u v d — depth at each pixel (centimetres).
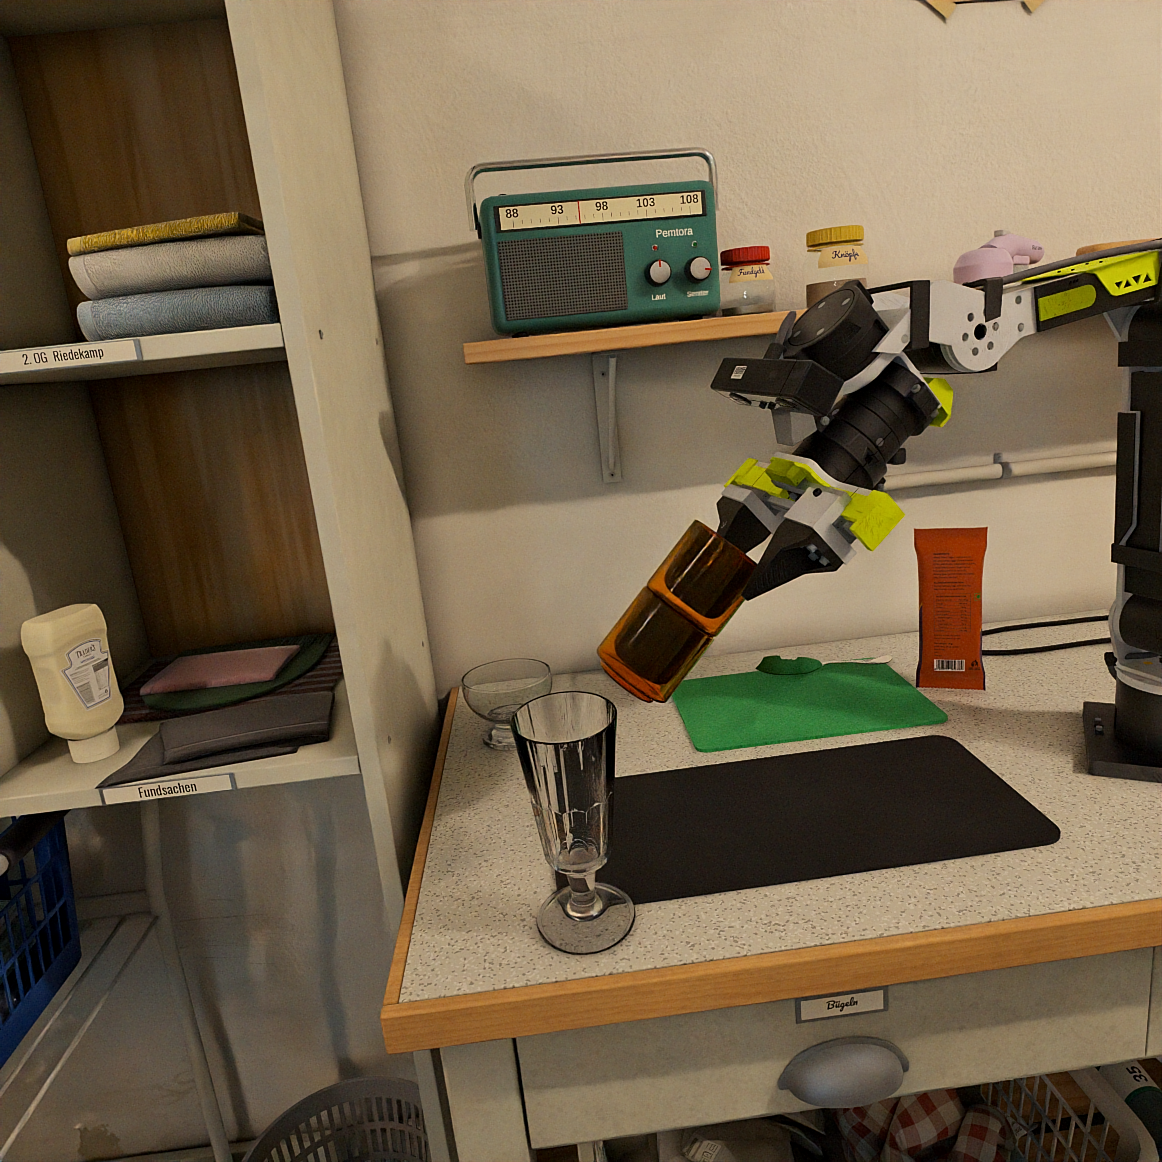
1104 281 64.0
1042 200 109.5
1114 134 108.3
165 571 111.3
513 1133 65.9
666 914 66.7
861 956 60.8
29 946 106.6
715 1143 100.0
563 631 118.7
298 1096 133.6
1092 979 66.5
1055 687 99.6
